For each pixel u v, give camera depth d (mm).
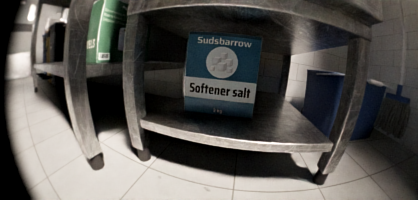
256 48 261
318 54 666
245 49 261
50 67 135
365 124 380
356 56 166
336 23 152
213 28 298
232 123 270
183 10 183
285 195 200
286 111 384
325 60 668
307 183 227
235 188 219
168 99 731
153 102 639
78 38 108
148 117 233
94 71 181
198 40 257
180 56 725
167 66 508
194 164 274
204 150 335
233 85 275
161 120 233
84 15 106
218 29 305
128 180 169
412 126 238
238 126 259
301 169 277
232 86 276
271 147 207
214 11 189
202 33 254
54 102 271
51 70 136
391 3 314
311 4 151
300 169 277
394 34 355
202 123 252
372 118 374
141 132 225
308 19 162
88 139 141
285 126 276
